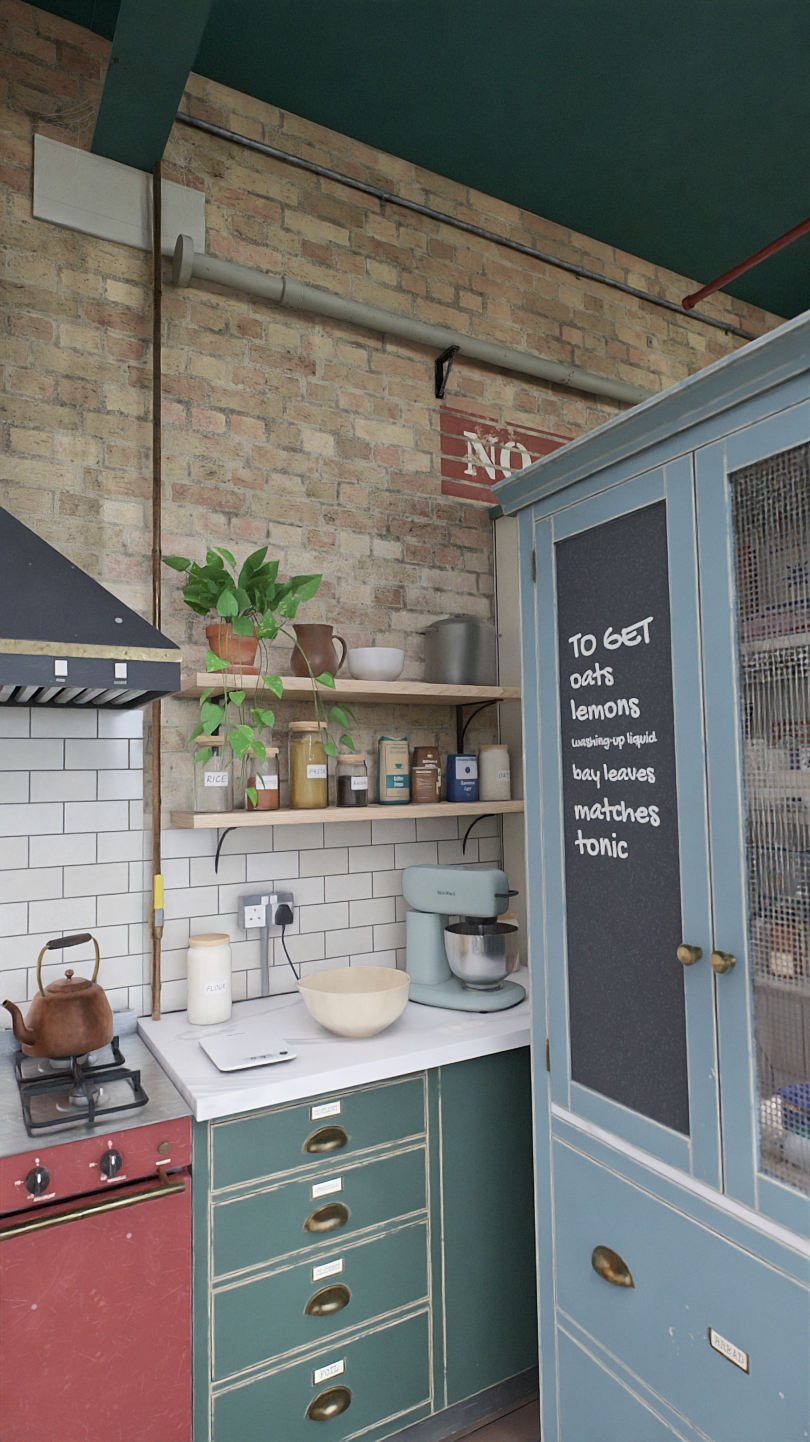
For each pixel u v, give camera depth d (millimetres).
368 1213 1708
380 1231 1720
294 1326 1614
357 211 2520
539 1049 1598
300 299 2287
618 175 2709
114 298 2129
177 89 1922
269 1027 1940
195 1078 1620
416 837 2471
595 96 2389
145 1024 1981
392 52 2231
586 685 1500
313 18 2126
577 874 1515
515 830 2566
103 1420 1409
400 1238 1742
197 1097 1524
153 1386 1453
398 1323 1727
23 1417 1349
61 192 2064
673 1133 1298
